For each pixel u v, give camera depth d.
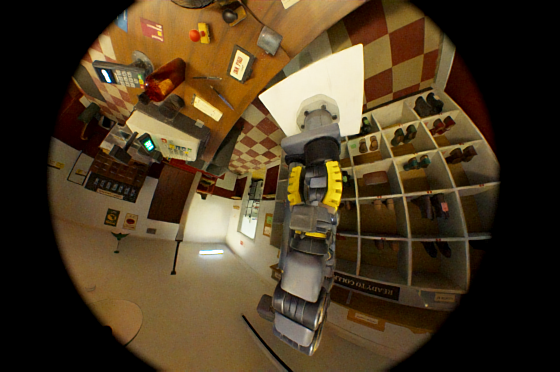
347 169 0.965
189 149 0.526
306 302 0.068
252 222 4.101
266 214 2.132
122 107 1.020
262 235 2.013
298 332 0.056
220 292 1.084
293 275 0.085
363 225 0.911
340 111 0.317
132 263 0.876
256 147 2.118
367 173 0.940
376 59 0.493
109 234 1.102
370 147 0.983
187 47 0.177
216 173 1.586
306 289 0.072
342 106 0.297
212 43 0.179
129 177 1.630
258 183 4.059
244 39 0.177
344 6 0.083
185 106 0.391
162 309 0.530
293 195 0.146
